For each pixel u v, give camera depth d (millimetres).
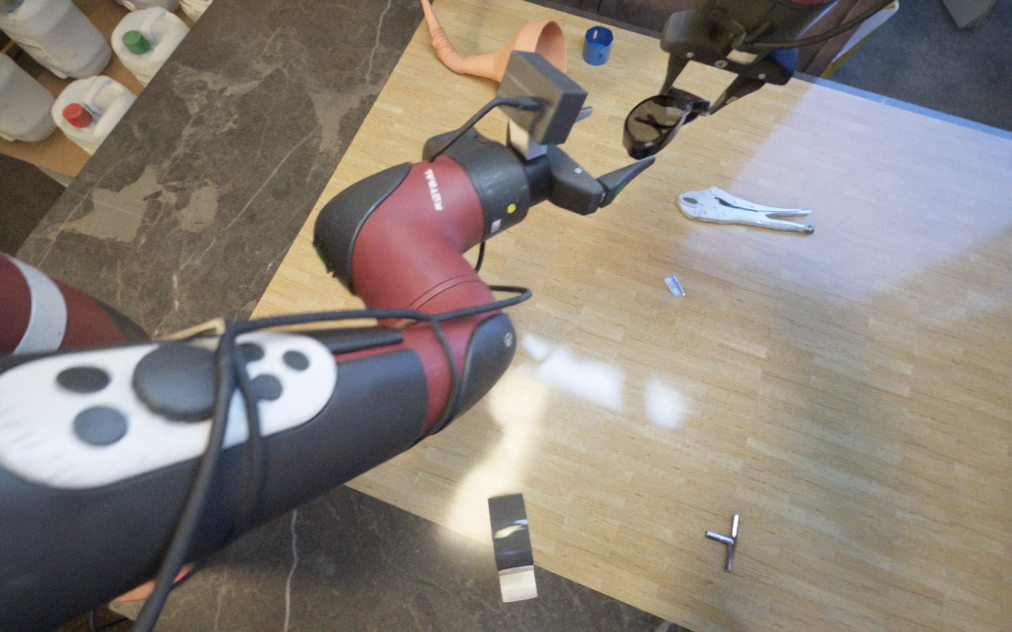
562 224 847
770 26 375
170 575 149
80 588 142
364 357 229
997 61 2117
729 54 429
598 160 890
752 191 871
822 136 910
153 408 155
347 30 989
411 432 252
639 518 695
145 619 144
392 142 900
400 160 887
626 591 665
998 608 662
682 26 448
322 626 652
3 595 126
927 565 678
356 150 894
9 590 127
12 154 1298
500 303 310
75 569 138
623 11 1251
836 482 713
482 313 321
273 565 675
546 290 807
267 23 994
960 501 705
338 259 352
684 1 1174
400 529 690
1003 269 825
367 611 657
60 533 134
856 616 658
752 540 687
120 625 1414
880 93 2057
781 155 896
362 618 655
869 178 881
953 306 802
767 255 830
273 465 184
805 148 901
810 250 834
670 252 831
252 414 175
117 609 656
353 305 797
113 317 408
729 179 879
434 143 421
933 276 820
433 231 357
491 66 884
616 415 742
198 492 156
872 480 714
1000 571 676
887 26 2178
